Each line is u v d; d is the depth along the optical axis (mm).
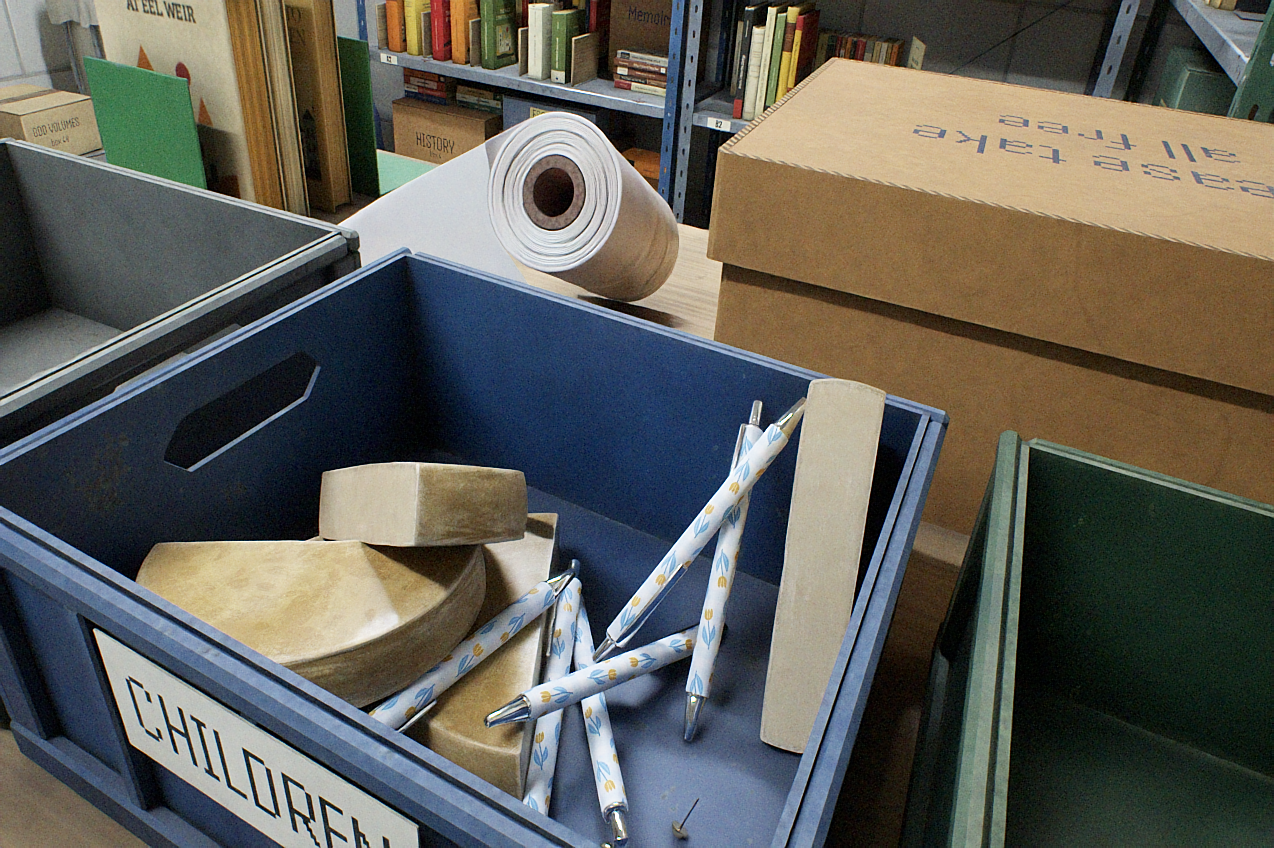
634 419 428
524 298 429
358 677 296
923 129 521
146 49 696
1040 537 355
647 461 435
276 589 319
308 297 407
